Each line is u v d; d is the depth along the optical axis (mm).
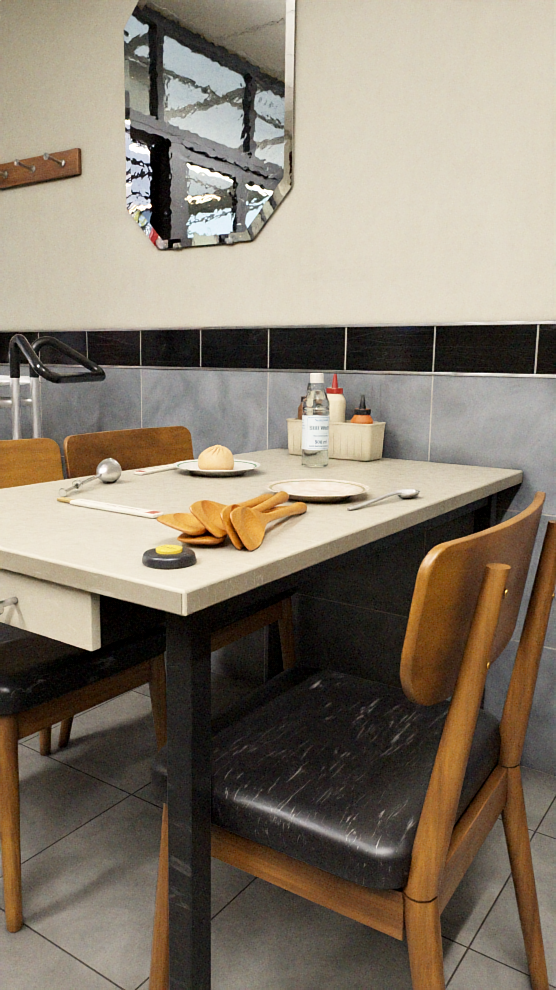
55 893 1409
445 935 1320
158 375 2397
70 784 1772
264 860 964
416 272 1881
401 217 1885
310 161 2007
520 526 895
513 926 1344
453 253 1822
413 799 927
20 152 2636
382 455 1990
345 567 2098
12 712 1265
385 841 856
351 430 1890
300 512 1201
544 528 1776
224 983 1211
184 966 962
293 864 940
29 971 1229
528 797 1748
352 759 1013
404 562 1994
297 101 2006
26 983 1205
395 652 2044
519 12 1670
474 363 1820
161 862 1045
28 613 980
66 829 1602
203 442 2328
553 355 1715
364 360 1984
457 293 1830
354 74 1906
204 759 931
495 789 1079
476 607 803
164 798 1007
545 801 1733
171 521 978
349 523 1155
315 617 2177
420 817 853
